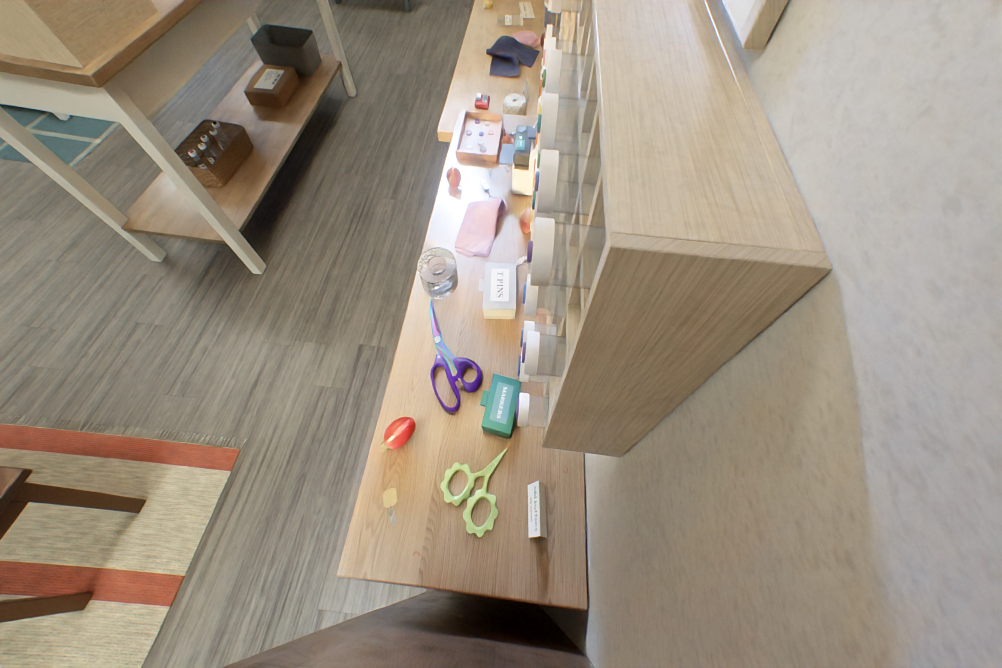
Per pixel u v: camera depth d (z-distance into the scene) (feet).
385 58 10.079
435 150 8.225
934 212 0.381
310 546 4.426
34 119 8.092
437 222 2.753
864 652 0.416
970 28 0.371
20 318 5.807
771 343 0.592
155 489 4.673
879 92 0.451
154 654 3.933
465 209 2.831
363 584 4.256
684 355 0.696
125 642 3.965
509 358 2.215
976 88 0.360
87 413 5.130
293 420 5.161
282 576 4.274
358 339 5.824
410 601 2.555
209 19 5.163
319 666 1.021
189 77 4.921
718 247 0.492
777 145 0.606
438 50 10.395
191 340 5.719
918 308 0.386
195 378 5.420
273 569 4.305
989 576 0.322
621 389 0.850
